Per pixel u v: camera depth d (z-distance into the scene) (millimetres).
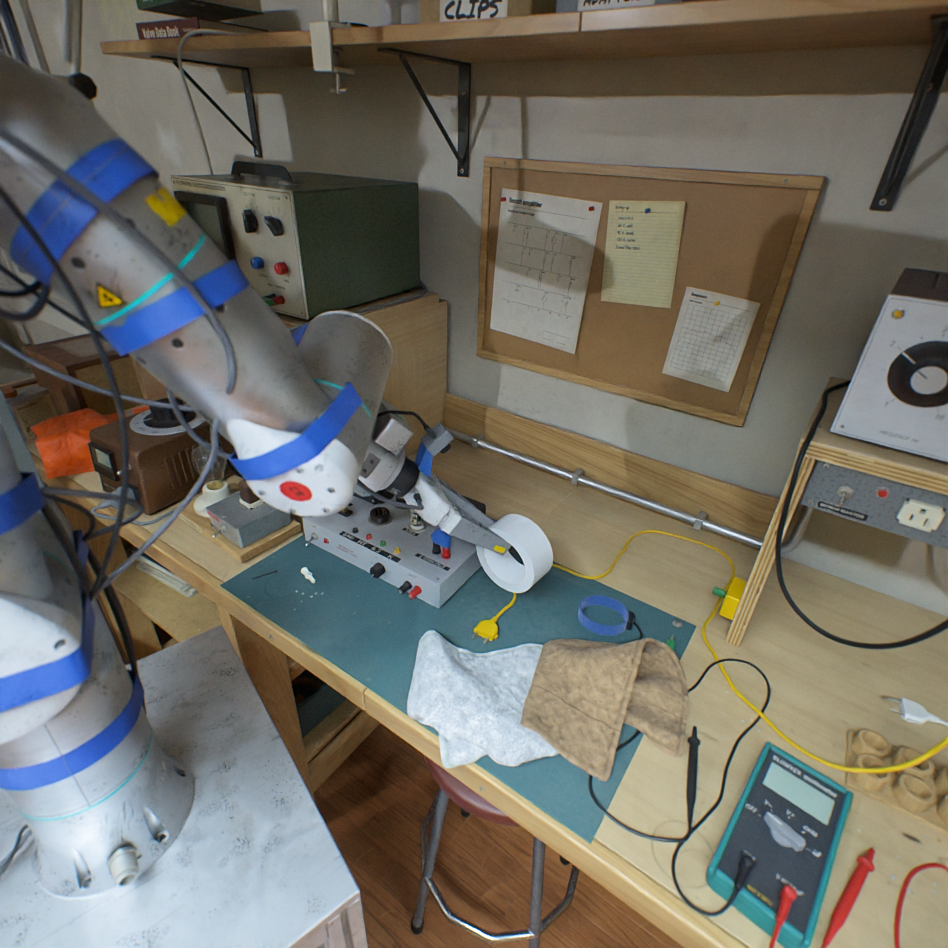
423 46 800
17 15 1662
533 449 1207
